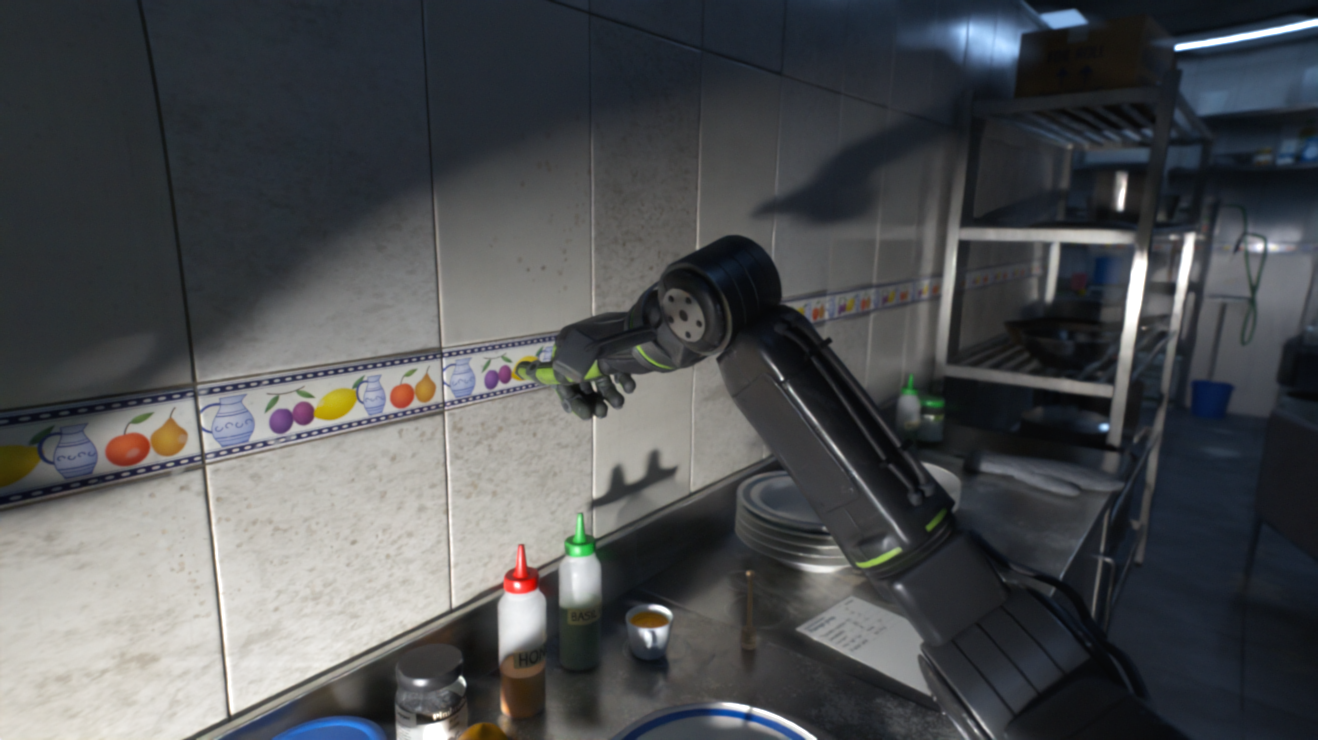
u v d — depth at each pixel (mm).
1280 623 2929
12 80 571
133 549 664
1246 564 3266
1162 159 1882
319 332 765
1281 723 2372
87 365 619
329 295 768
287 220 725
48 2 582
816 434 458
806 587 1221
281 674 785
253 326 714
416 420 868
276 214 717
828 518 484
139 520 664
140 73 622
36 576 618
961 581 440
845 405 461
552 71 958
